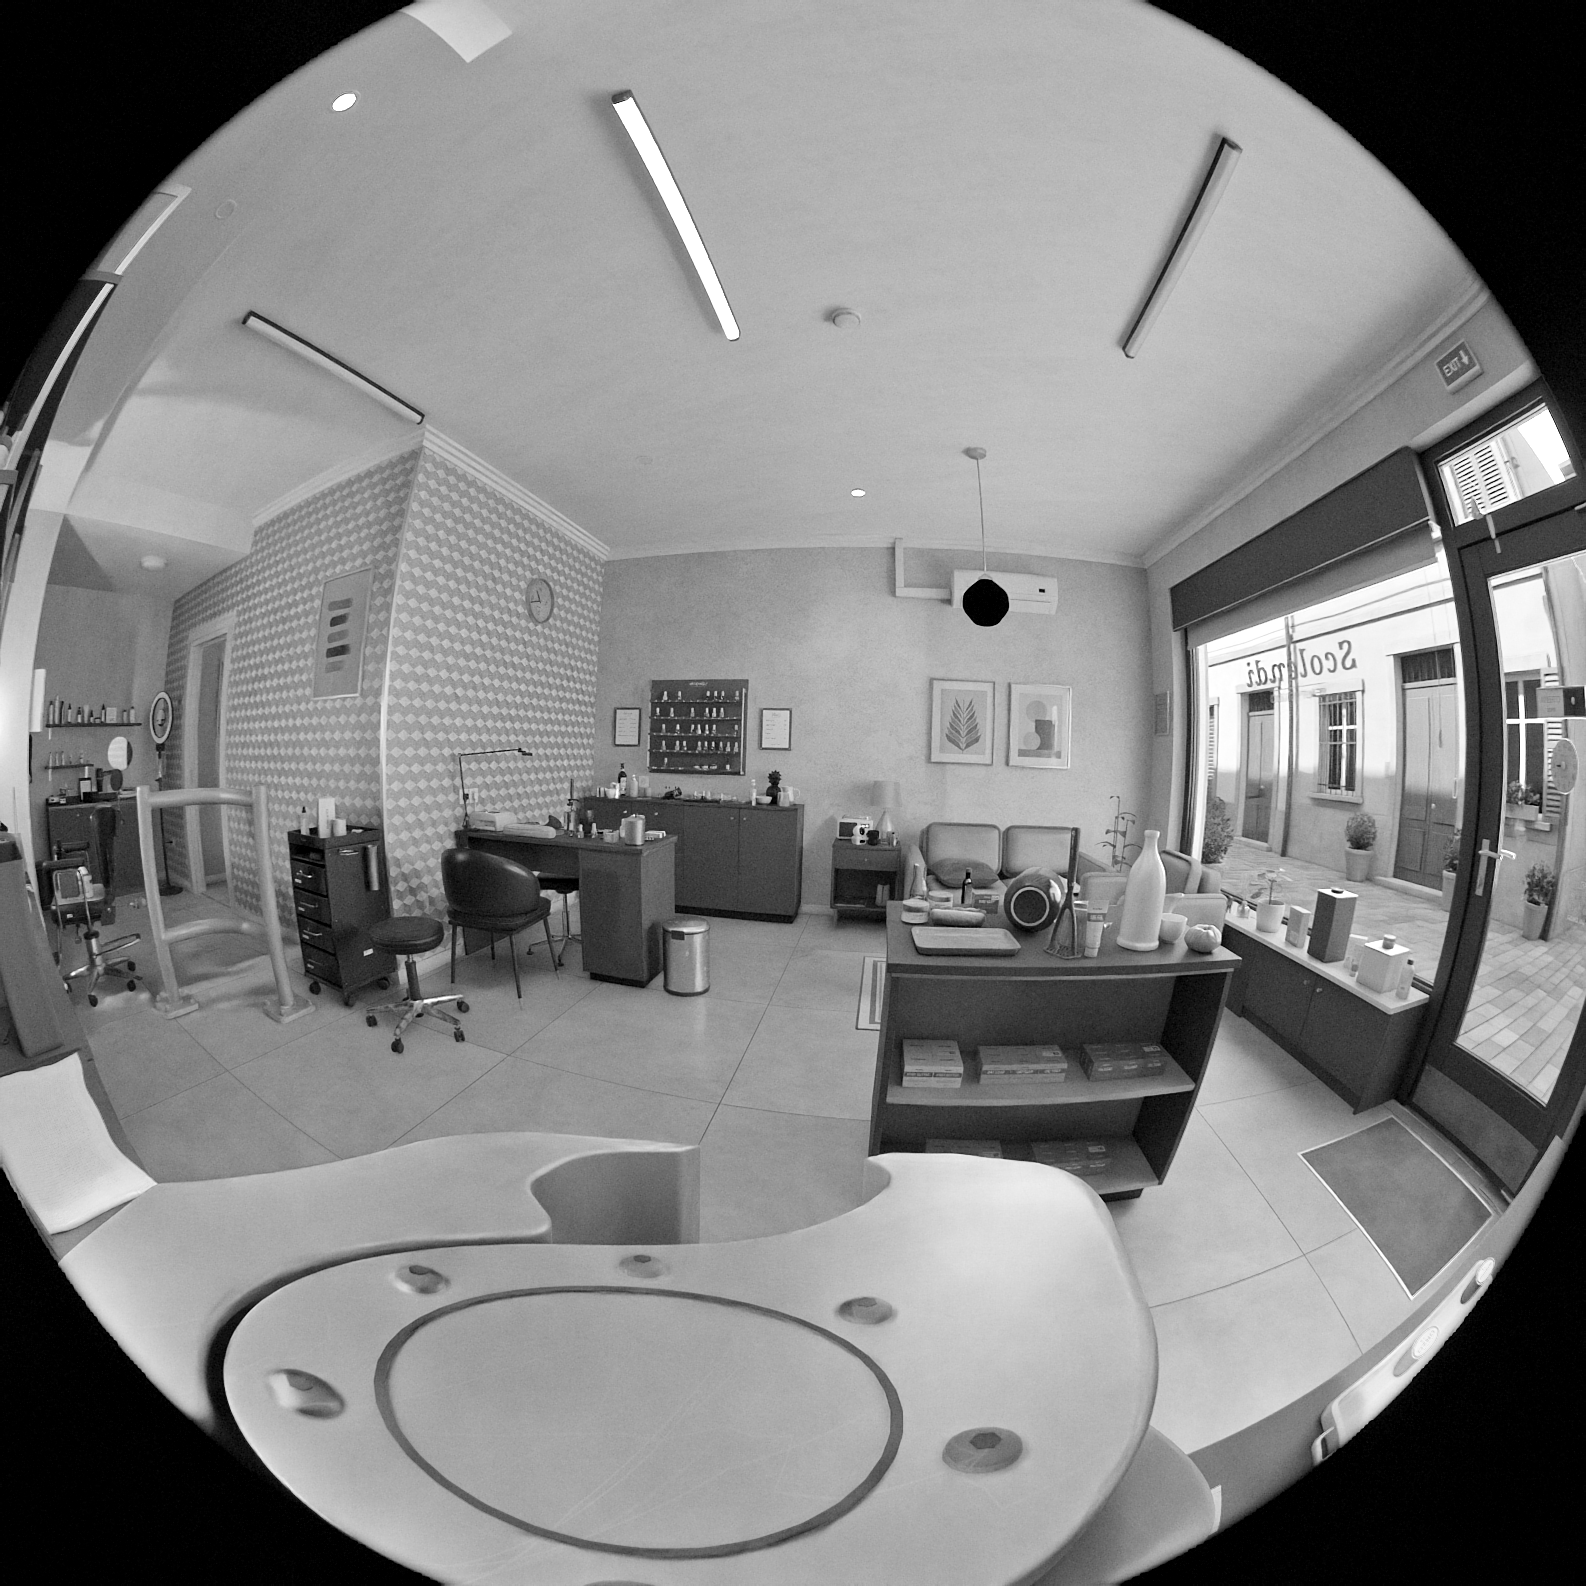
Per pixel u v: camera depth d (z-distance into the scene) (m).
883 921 4.199
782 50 0.440
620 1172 0.068
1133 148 0.528
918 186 0.948
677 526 3.984
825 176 0.947
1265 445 1.763
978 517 3.528
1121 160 0.599
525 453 2.672
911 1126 1.458
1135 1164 1.185
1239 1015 2.108
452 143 0.568
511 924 2.385
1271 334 1.035
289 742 2.516
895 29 0.322
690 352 1.910
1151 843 1.183
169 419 1.114
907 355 1.878
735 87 0.584
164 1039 1.190
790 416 2.454
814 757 4.292
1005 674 4.003
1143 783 3.847
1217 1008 1.054
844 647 4.205
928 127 0.694
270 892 1.793
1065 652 3.907
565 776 4.174
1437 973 0.972
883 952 3.504
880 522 3.805
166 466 1.453
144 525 1.589
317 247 0.739
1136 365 1.586
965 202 0.981
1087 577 3.830
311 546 2.437
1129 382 1.717
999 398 2.095
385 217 0.766
